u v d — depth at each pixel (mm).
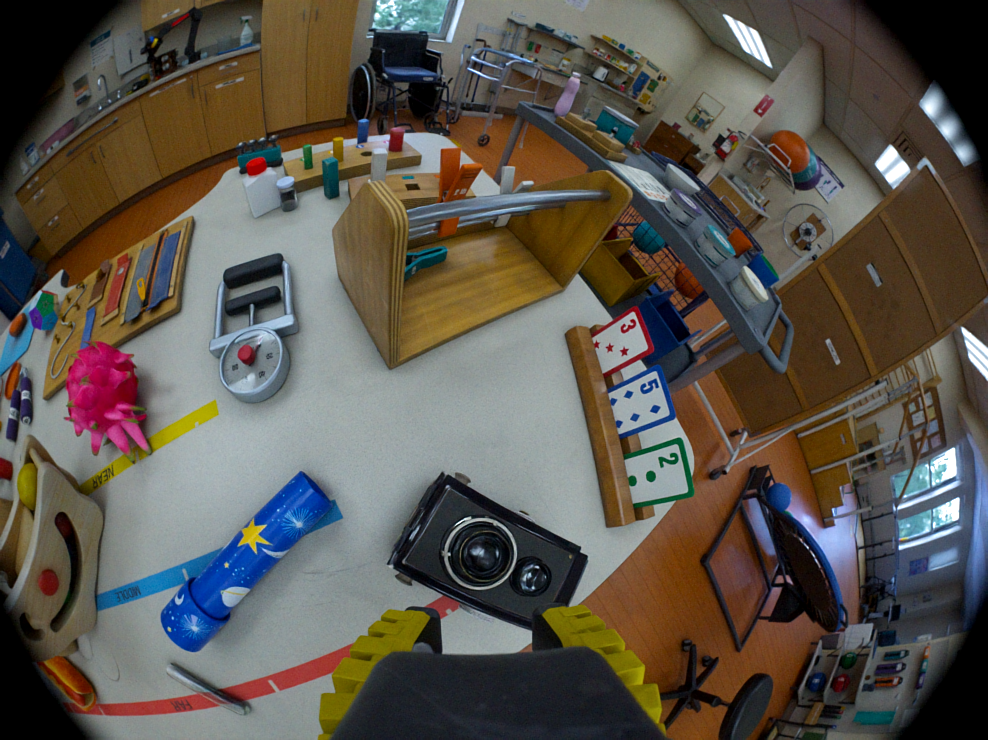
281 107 1268
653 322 732
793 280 843
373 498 247
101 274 172
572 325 404
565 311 412
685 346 901
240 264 266
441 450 284
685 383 546
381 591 214
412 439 280
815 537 1589
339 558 215
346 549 221
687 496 247
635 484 300
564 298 423
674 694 708
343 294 319
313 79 1211
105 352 125
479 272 377
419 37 1335
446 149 194
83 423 101
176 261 239
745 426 1299
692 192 572
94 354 111
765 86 1723
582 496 307
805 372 924
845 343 700
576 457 324
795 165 1302
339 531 225
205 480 194
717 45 1792
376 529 237
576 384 365
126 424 152
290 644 163
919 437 1325
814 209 2262
